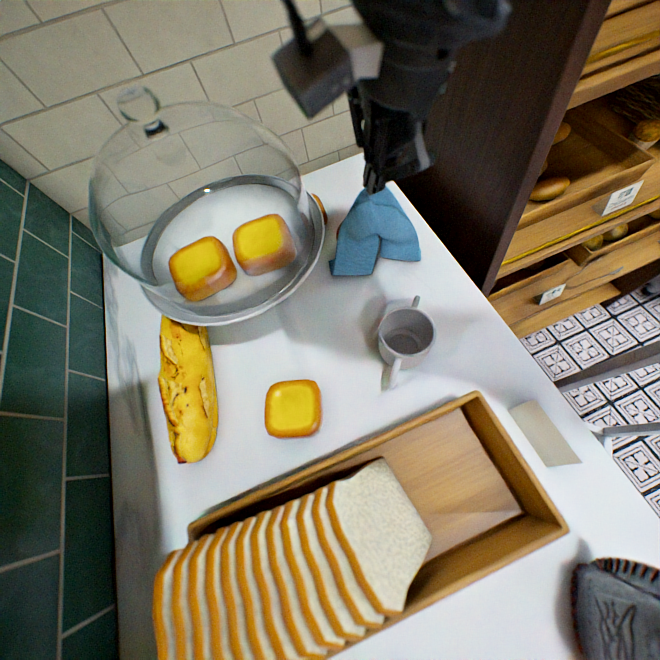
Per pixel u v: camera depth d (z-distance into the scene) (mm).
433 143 505
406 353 418
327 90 191
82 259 525
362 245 441
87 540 335
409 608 253
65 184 507
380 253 491
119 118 461
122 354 477
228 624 228
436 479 345
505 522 320
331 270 499
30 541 284
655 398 1163
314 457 377
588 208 607
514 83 326
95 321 492
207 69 454
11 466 295
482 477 340
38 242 447
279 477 372
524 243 588
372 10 173
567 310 1238
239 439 398
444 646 289
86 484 361
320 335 452
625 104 693
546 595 297
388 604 234
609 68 323
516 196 387
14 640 246
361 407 398
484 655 283
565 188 593
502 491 332
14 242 407
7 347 339
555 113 309
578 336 1304
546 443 336
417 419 318
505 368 399
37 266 426
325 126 600
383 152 286
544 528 276
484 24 141
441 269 479
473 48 356
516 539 280
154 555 350
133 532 364
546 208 567
